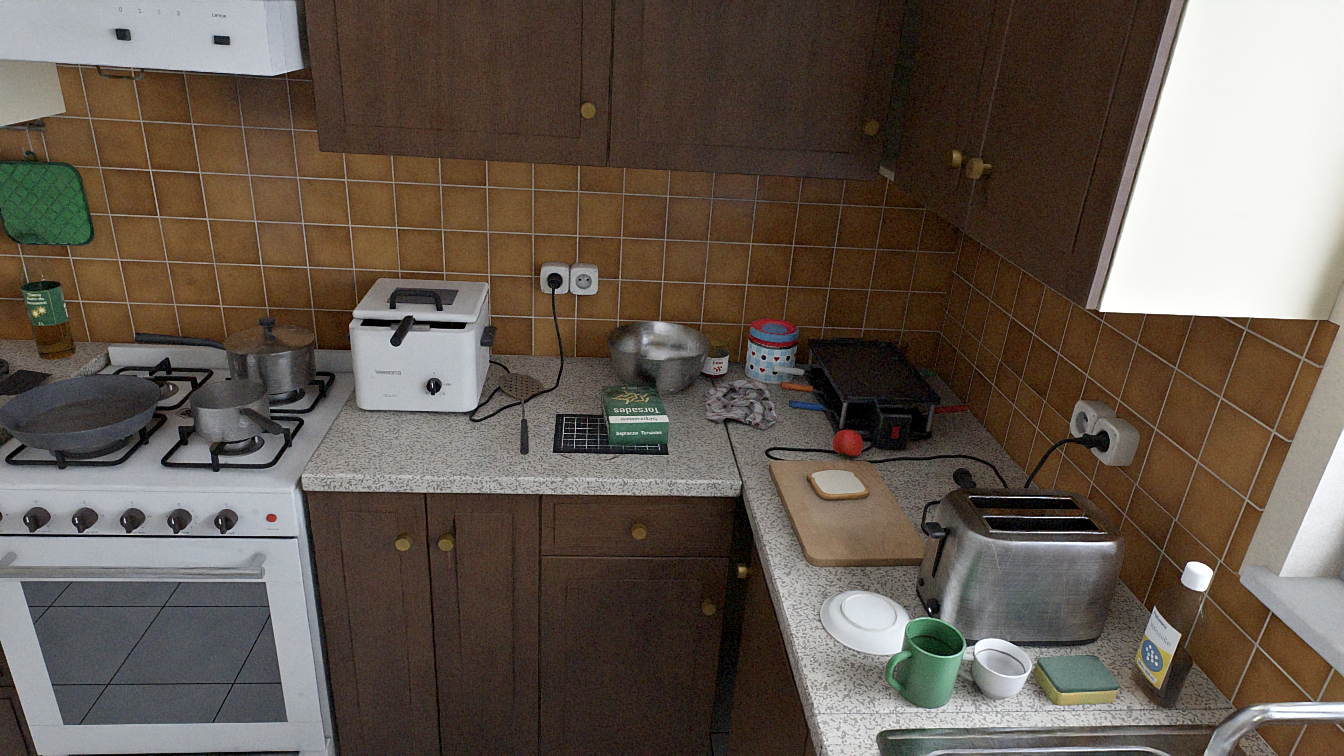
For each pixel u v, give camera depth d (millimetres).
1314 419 1102
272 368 1846
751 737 1635
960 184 1411
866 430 1878
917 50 1617
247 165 1955
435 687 1877
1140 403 1437
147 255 2020
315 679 1798
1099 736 1144
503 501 1694
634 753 2007
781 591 1386
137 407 1767
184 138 1920
